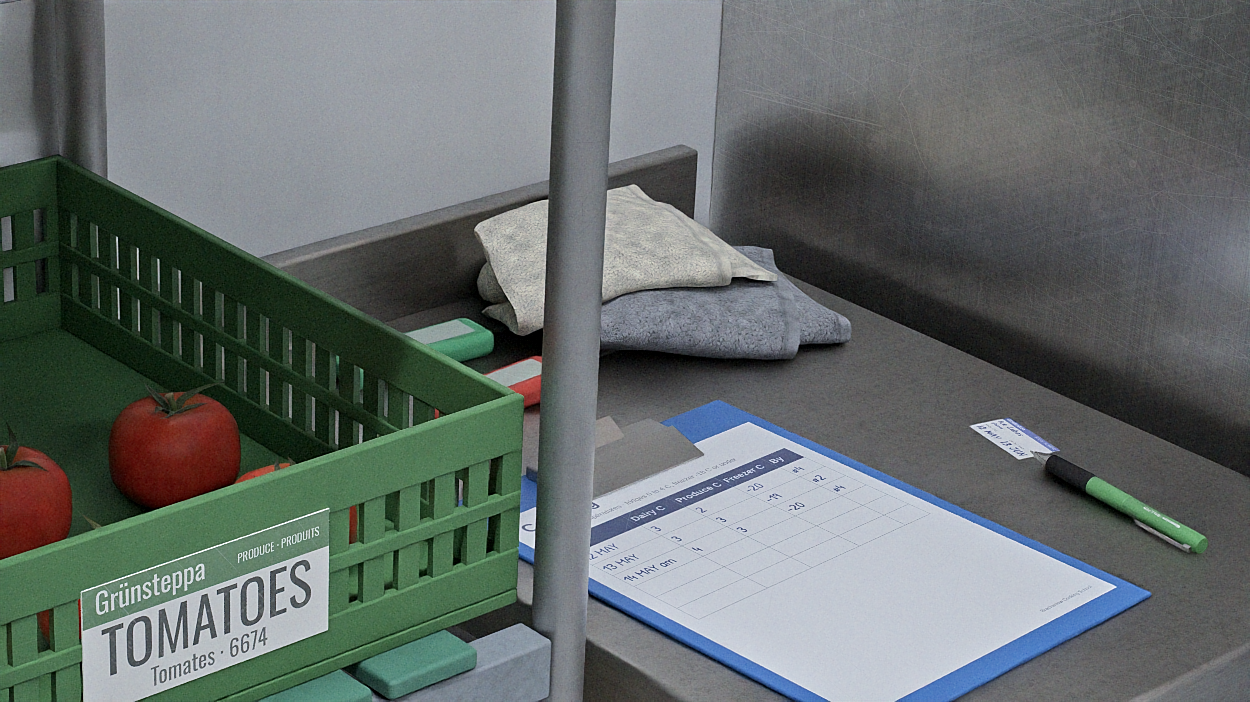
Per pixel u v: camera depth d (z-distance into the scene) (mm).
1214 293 1799
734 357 1879
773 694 1513
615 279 1859
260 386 1579
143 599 1298
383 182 1904
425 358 1462
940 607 1599
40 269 1746
